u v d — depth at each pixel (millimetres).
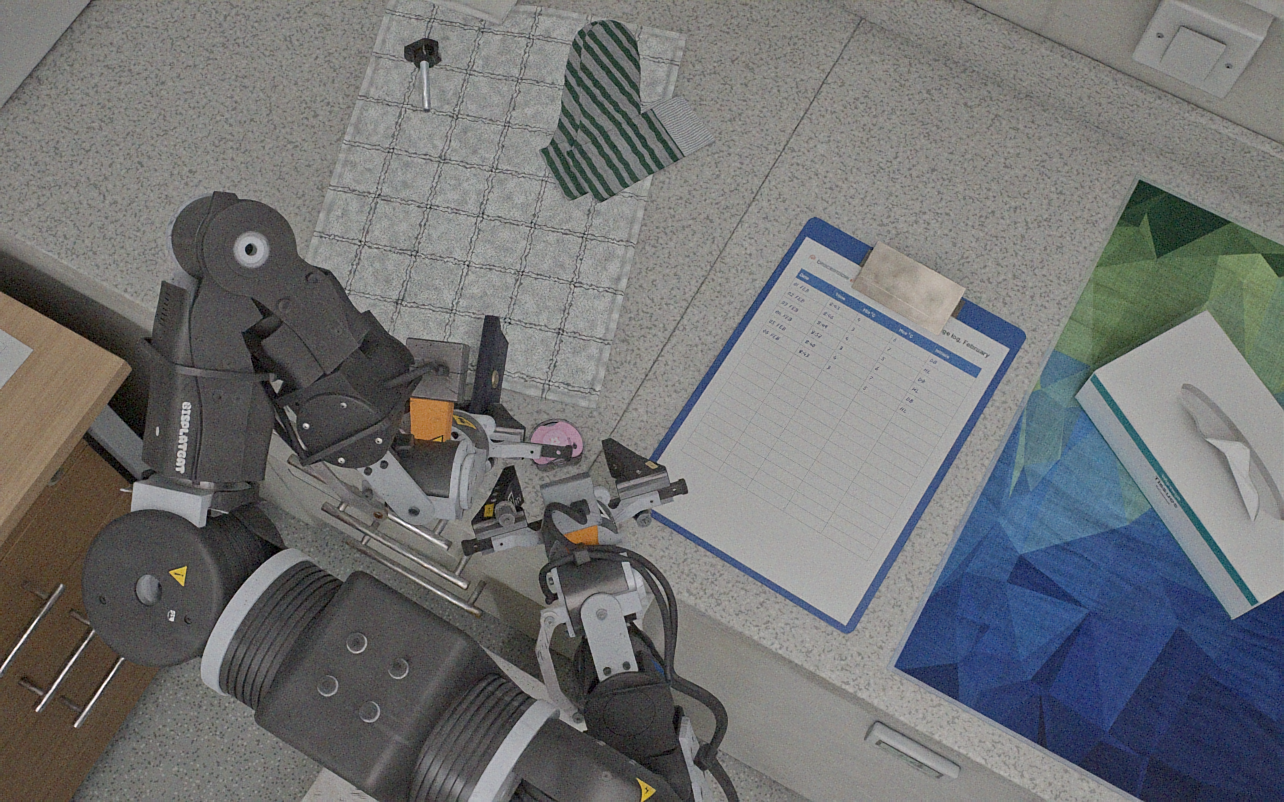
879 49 1397
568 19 1402
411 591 2142
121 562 904
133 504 909
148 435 927
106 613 910
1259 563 1158
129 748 2061
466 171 1343
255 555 937
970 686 1185
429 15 1402
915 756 1347
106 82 1378
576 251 1316
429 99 1347
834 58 1393
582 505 983
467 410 1202
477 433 1090
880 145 1361
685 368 1282
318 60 1389
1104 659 1194
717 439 1254
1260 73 1228
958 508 1239
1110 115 1345
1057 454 1255
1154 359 1218
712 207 1337
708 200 1339
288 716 849
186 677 2096
